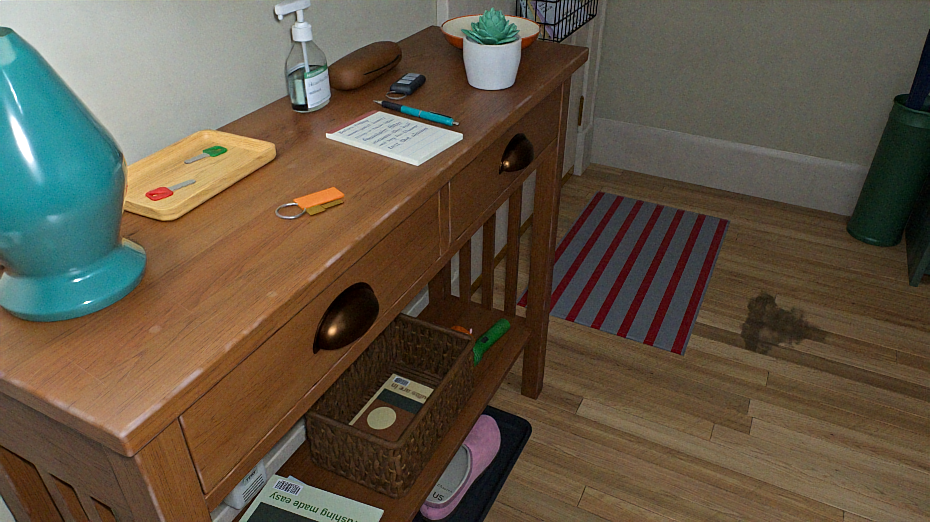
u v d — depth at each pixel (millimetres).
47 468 595
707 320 1787
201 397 518
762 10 2077
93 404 447
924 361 1657
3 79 441
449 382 1142
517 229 1338
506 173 994
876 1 1933
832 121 2144
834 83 2087
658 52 2283
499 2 1572
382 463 1040
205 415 528
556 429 1471
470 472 1296
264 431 606
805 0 2012
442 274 1477
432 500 1241
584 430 1468
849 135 2141
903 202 2005
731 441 1444
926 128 1875
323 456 1104
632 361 1653
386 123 832
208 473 550
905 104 1900
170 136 806
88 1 673
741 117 2265
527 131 1029
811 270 1985
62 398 451
